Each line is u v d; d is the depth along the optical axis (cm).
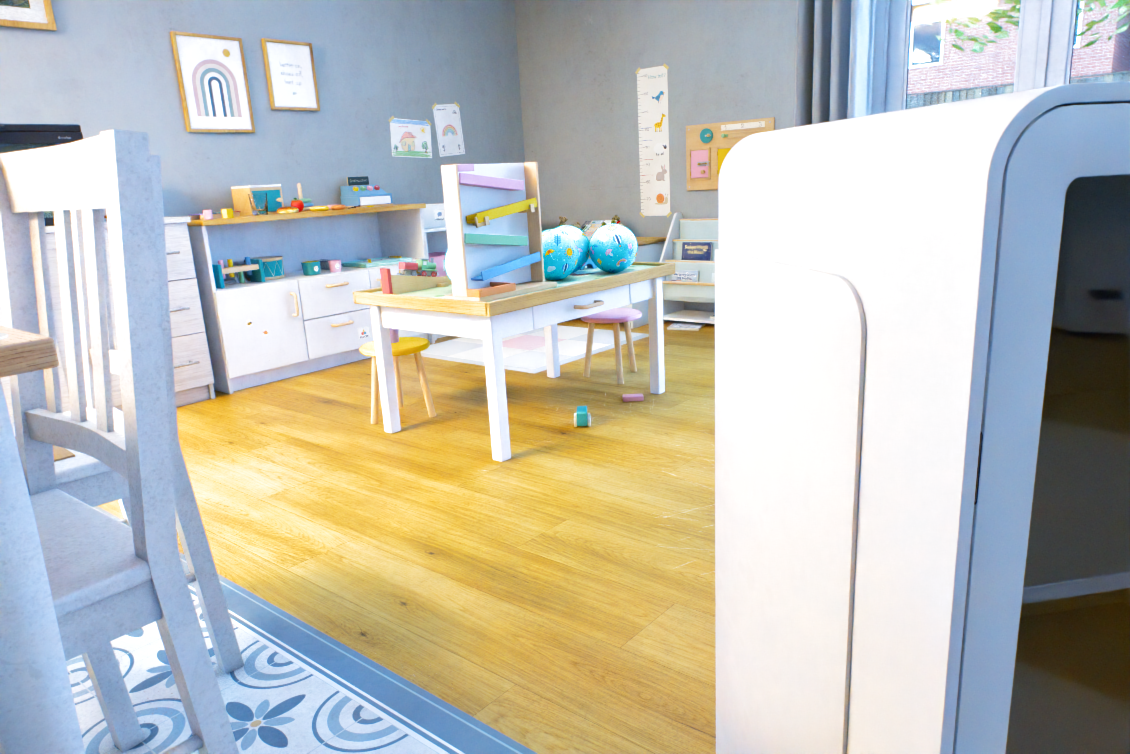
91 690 141.6
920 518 47.4
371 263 404.0
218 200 375.1
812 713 63.9
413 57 451.2
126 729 125.1
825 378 56.6
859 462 53.6
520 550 186.4
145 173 82.8
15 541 63.2
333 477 240.8
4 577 62.9
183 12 352.7
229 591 174.4
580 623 154.5
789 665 67.6
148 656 151.2
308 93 402.2
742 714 80.4
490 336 235.6
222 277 347.0
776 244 63.4
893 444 49.5
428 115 464.5
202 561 138.1
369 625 158.0
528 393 323.3
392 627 156.8
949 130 42.9
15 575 63.5
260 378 363.5
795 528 63.9
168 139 354.3
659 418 280.8
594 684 135.7
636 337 419.7
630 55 460.9
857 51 363.9
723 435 78.4
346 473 243.5
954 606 45.2
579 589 167.3
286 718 131.1
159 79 348.4
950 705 46.9
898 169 46.4
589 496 215.7
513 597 165.5
